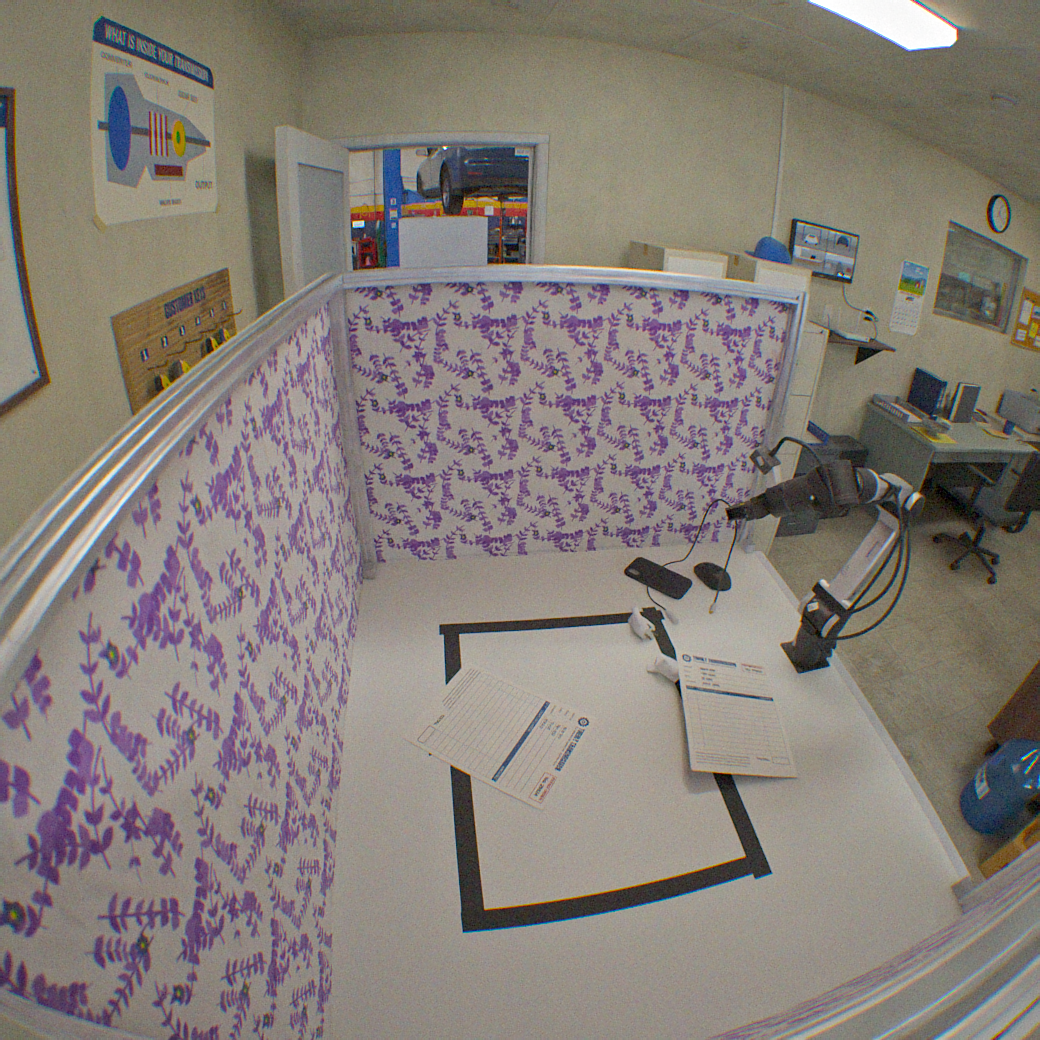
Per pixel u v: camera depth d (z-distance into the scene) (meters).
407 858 0.686
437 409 1.092
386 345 1.001
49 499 0.213
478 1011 0.492
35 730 0.176
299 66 1.627
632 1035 0.459
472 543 1.292
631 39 1.700
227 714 0.419
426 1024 0.471
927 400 2.926
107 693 0.247
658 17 1.398
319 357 0.854
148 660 0.302
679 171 2.198
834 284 2.620
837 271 2.511
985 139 1.554
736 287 0.992
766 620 1.140
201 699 0.374
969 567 2.768
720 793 0.783
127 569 0.288
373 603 1.166
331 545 0.922
